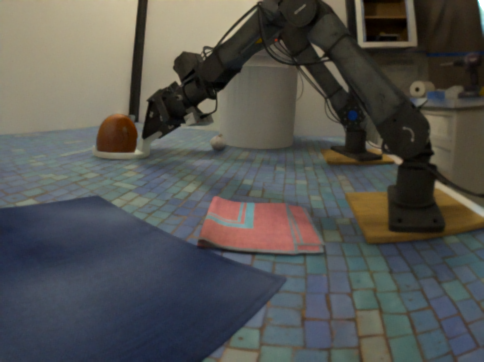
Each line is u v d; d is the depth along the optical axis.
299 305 0.171
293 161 0.714
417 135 0.313
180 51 1.451
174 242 0.293
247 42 0.592
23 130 0.826
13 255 0.214
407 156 0.317
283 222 0.332
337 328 0.131
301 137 1.122
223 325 0.154
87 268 0.221
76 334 0.131
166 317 0.163
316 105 1.177
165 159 0.716
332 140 1.021
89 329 0.139
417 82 1.992
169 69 1.452
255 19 0.581
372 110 0.373
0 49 0.766
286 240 0.281
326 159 0.680
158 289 0.201
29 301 0.155
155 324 0.154
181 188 0.497
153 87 1.461
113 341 0.130
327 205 0.396
